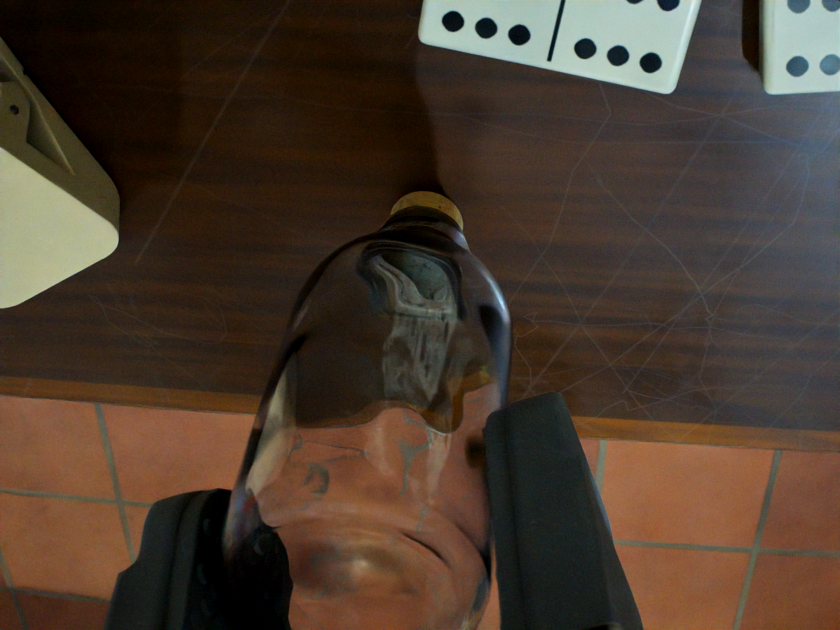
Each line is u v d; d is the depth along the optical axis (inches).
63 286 10.49
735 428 10.46
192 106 9.29
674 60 8.20
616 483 54.33
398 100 9.04
